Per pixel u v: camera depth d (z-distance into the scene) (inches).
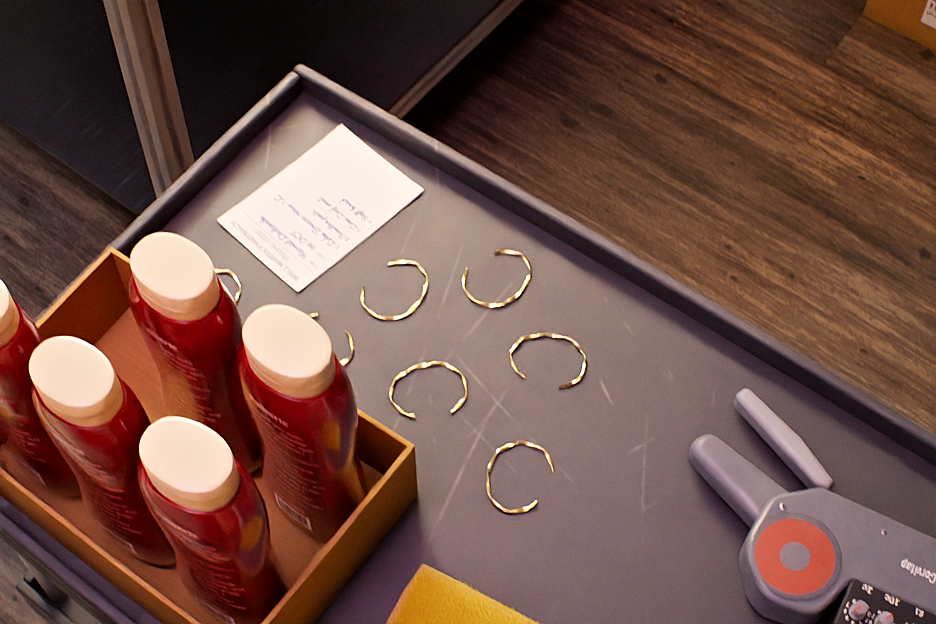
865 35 98.29
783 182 90.84
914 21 96.73
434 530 41.33
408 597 39.42
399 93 82.76
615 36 97.79
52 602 52.55
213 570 34.94
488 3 86.85
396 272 46.28
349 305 45.58
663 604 40.03
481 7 86.65
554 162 91.60
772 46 97.48
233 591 36.08
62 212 89.50
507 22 98.46
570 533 41.27
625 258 45.42
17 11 86.99
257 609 37.04
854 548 39.31
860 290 86.27
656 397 43.75
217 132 81.21
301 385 33.18
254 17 86.27
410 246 46.84
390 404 43.62
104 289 43.44
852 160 91.92
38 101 82.71
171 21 86.18
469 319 45.30
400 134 48.45
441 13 86.36
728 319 44.17
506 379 44.11
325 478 37.03
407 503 41.49
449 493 41.99
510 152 92.04
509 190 46.89
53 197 90.17
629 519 41.51
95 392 32.62
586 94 94.81
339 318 45.31
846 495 41.86
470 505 41.77
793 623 38.93
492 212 47.59
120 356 44.34
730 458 41.22
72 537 38.36
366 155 48.83
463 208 47.68
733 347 44.73
